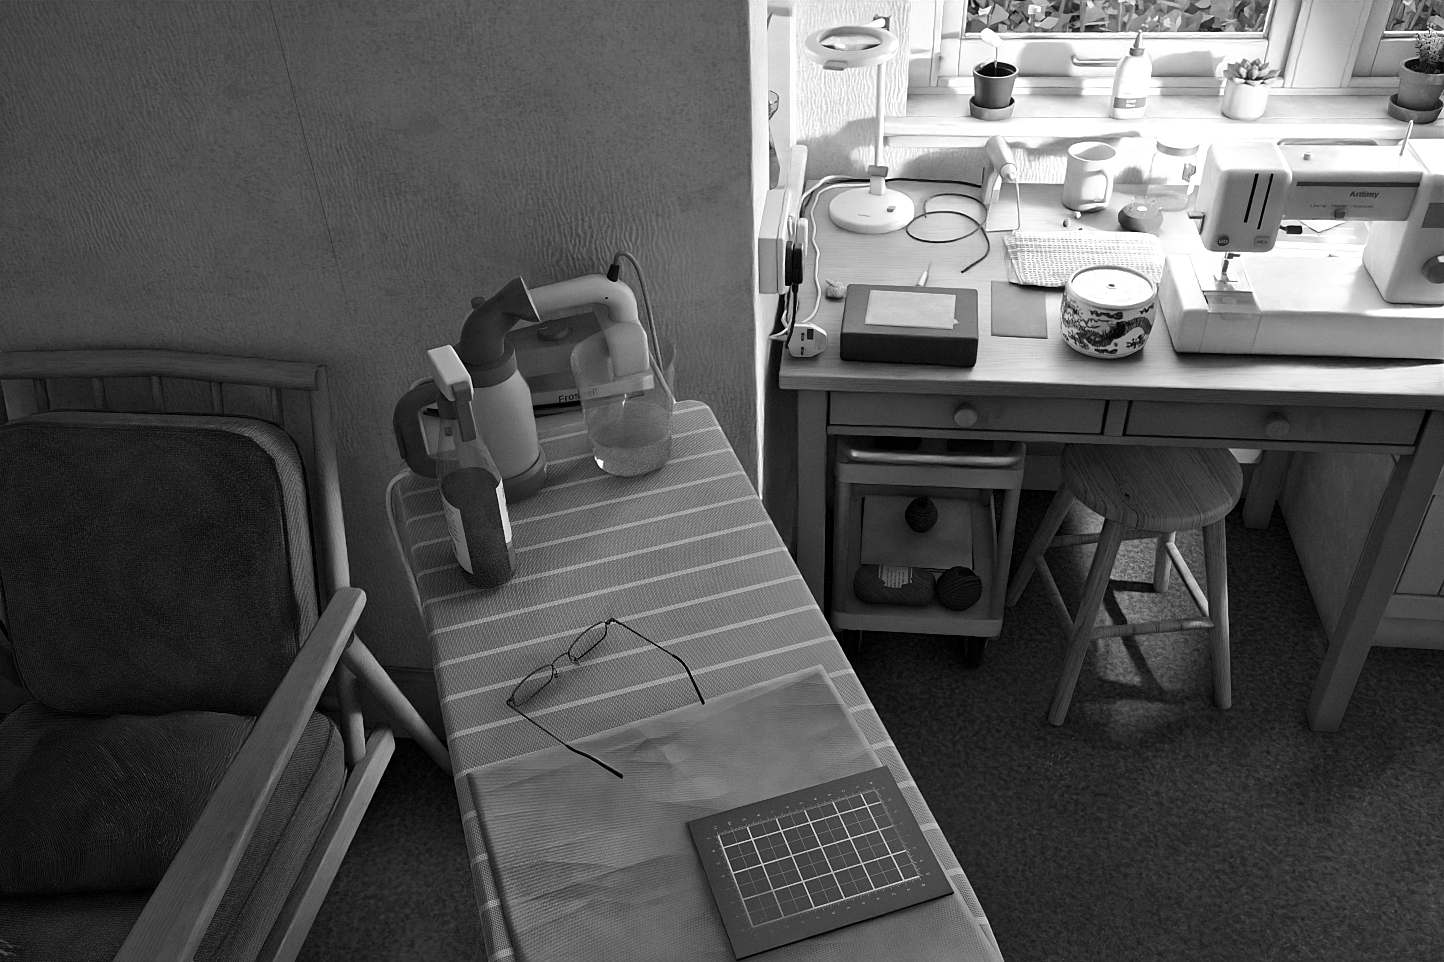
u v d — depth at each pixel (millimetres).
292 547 1784
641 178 1597
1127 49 2335
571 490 1425
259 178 1658
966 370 1868
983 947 970
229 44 1549
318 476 1813
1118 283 1868
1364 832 2093
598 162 1590
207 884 1396
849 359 1894
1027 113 2317
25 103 1630
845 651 2377
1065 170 2364
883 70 2123
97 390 1830
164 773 1678
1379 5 2242
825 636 1233
